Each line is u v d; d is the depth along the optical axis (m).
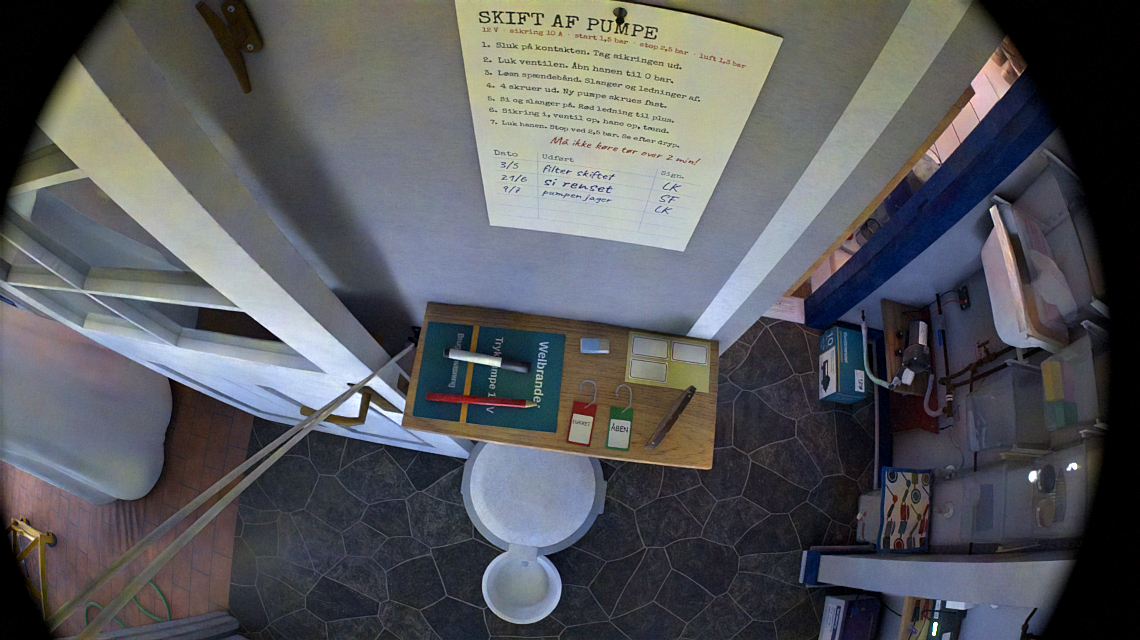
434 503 1.729
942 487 1.315
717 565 1.667
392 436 1.506
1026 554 0.768
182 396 1.822
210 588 1.591
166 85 0.196
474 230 0.557
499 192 0.472
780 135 0.335
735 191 0.417
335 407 0.435
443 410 0.728
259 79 0.326
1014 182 0.806
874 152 0.317
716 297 0.628
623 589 1.647
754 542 1.689
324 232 0.594
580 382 0.745
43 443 1.082
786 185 0.391
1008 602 0.626
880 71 0.241
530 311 0.768
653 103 0.330
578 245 0.560
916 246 1.213
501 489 1.185
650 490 1.749
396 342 1.024
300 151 0.430
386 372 0.715
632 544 1.694
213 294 0.469
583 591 1.646
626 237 0.520
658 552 1.685
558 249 0.575
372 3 0.261
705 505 1.732
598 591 1.645
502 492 1.183
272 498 1.715
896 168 0.325
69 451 1.214
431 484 1.749
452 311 0.775
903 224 1.213
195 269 0.374
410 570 1.658
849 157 0.333
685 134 0.356
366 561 1.662
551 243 0.564
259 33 0.276
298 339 0.553
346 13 0.268
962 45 0.186
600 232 0.519
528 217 0.510
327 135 0.406
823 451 1.784
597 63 0.301
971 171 0.869
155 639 1.039
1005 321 0.867
